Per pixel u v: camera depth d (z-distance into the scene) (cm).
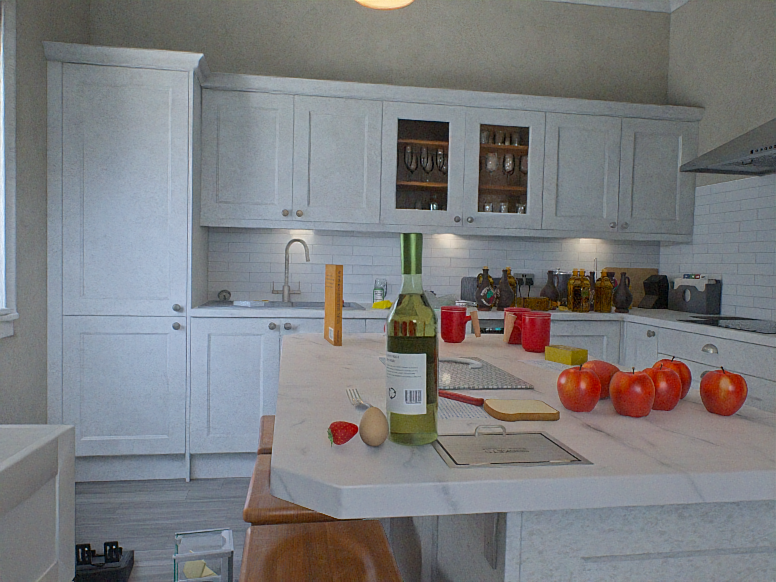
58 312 296.5
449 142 354.6
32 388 280.4
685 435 92.4
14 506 115.9
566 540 77.7
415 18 381.7
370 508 68.7
